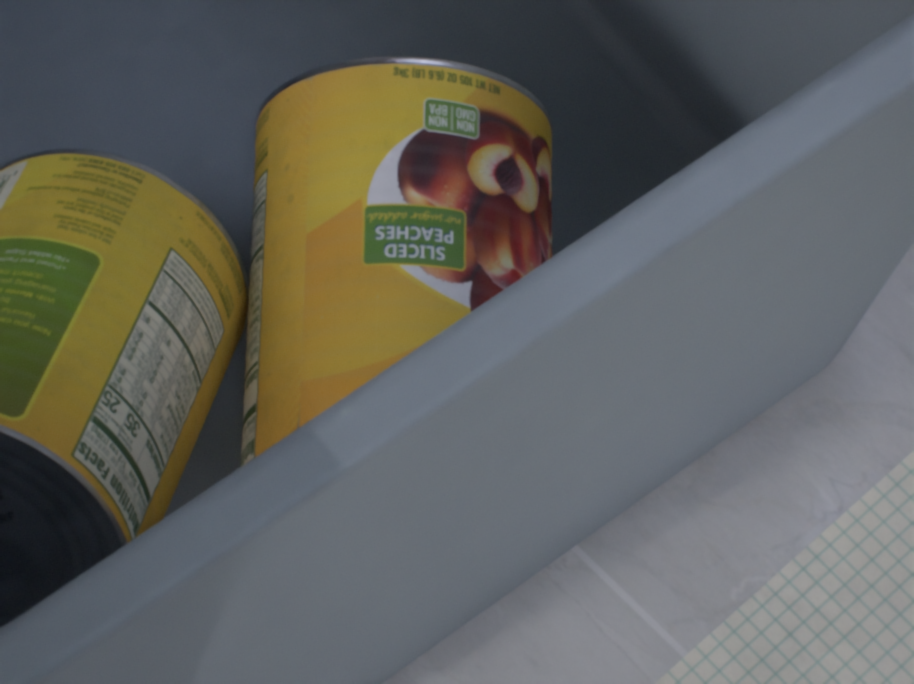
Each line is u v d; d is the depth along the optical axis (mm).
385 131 611
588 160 700
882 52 416
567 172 699
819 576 656
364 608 539
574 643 649
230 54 713
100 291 580
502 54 714
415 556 526
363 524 467
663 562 658
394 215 602
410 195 604
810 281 554
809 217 494
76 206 599
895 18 584
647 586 655
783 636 650
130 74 710
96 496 545
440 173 608
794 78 641
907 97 460
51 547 558
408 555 520
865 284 604
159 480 573
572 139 703
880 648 649
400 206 603
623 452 584
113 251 591
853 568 657
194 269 606
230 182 697
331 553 470
